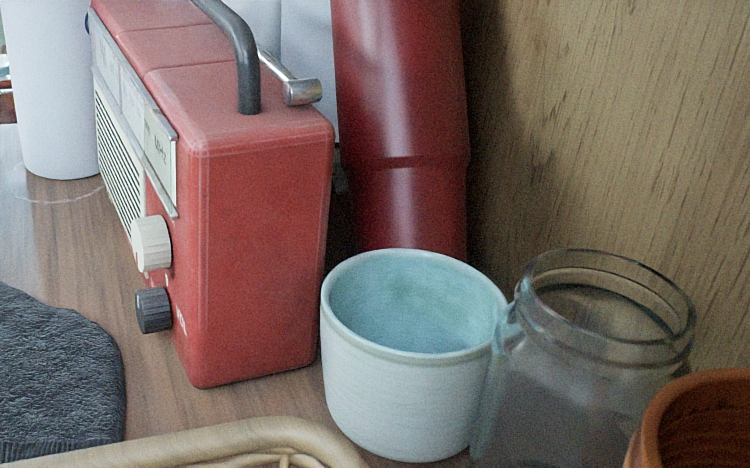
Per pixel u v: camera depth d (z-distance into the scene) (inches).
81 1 21.78
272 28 23.46
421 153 17.18
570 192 16.71
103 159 22.52
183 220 14.66
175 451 11.58
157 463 11.51
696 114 13.27
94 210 22.75
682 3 13.36
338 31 18.62
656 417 8.98
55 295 19.19
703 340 13.54
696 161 13.36
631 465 8.85
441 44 17.64
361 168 17.88
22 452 14.45
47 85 22.71
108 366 16.54
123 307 18.80
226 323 15.36
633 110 14.70
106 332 17.99
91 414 15.33
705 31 12.95
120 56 17.80
